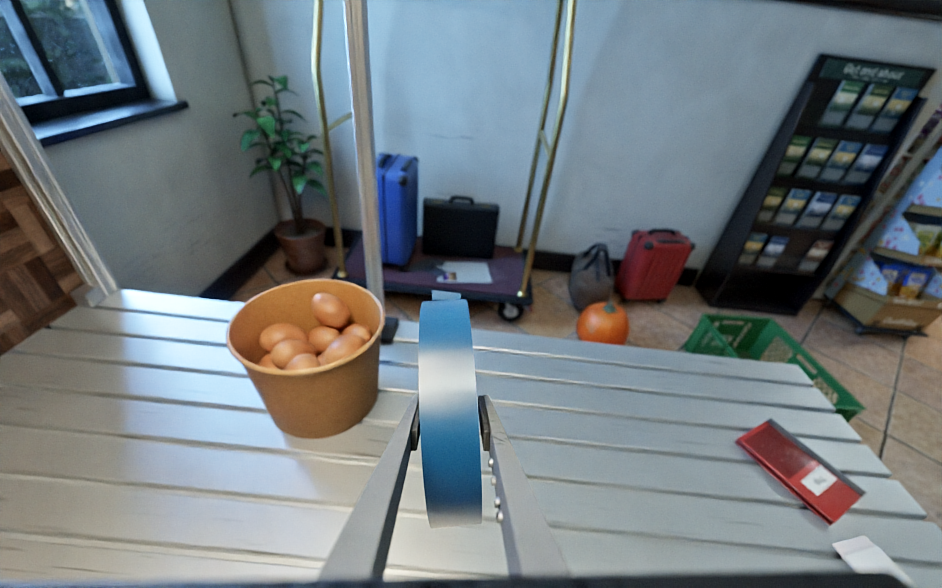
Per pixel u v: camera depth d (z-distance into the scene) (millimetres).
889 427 1833
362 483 457
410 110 2121
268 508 424
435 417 122
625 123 2114
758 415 610
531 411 569
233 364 581
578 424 559
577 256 2482
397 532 418
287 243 2172
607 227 2490
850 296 2492
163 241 1617
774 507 487
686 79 1978
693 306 2510
